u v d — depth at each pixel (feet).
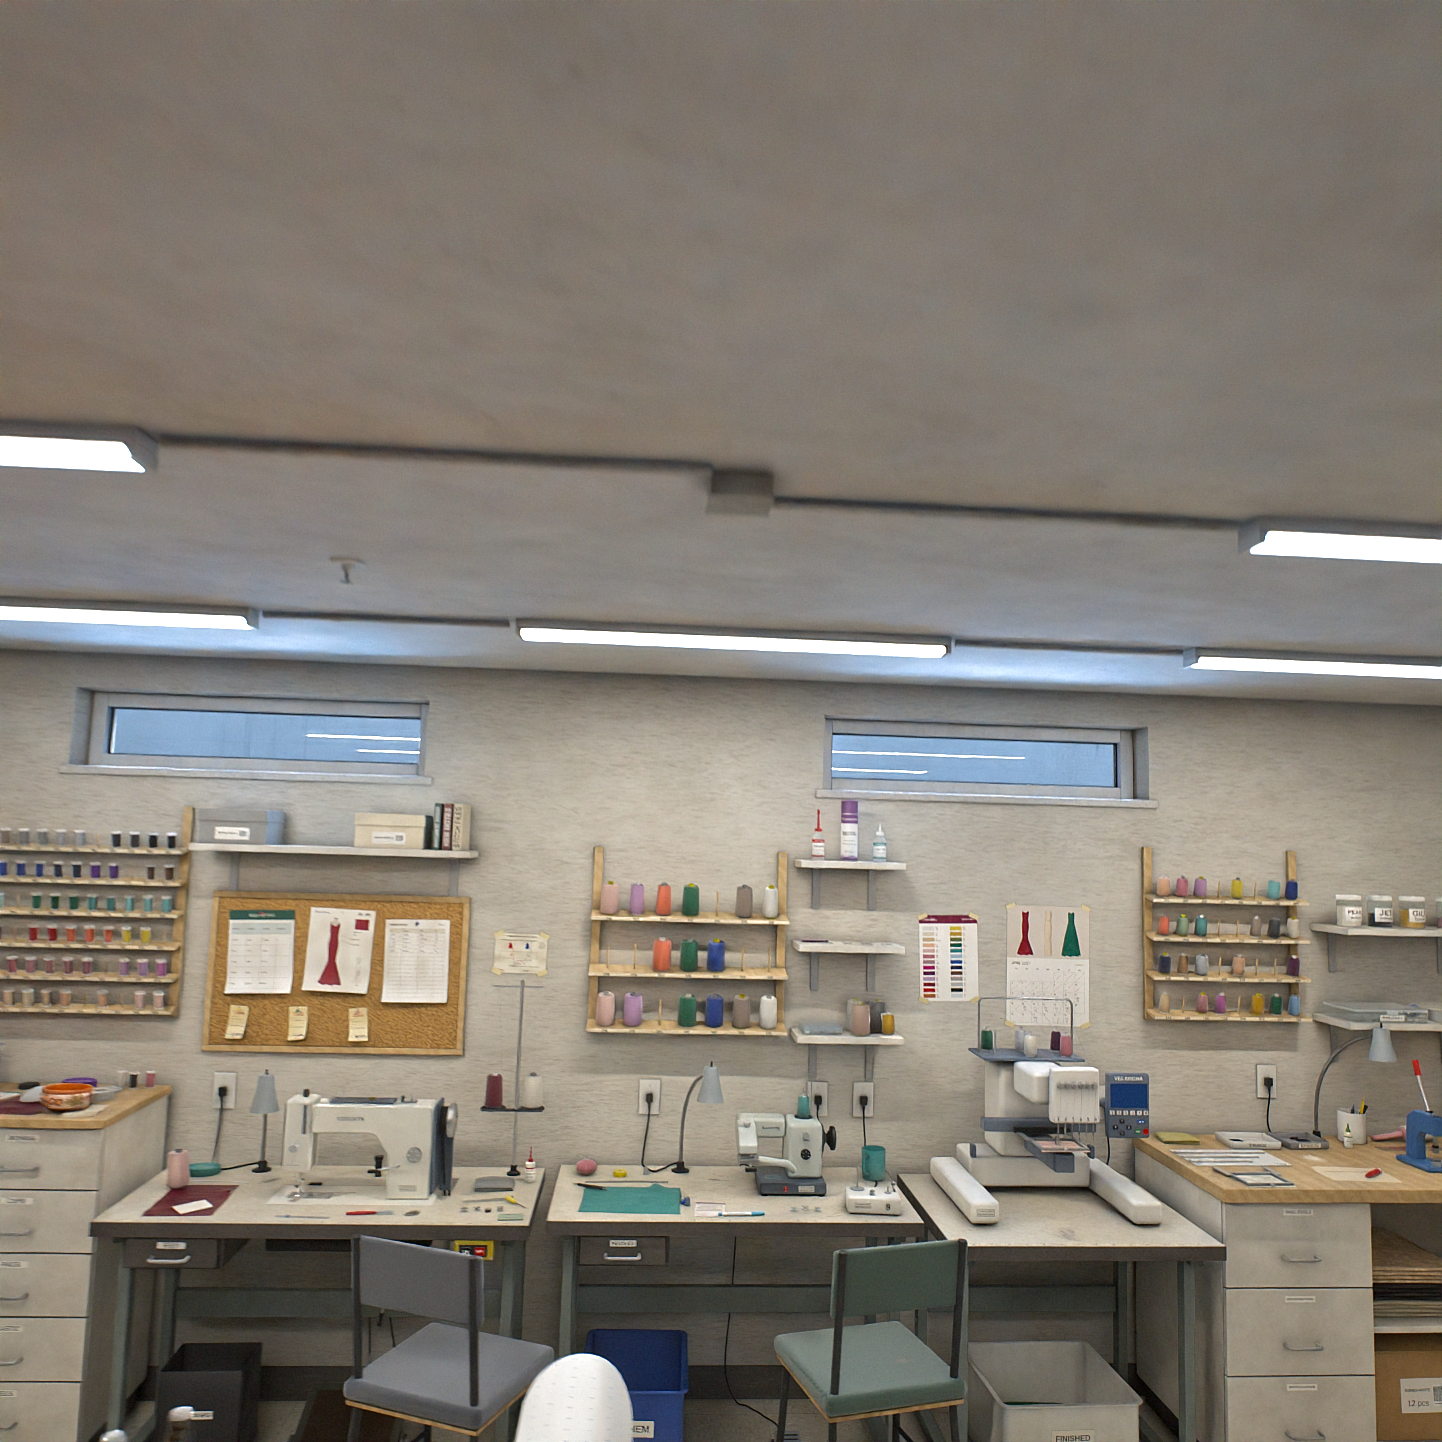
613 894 12.298
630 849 12.718
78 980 12.131
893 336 4.171
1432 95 2.760
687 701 12.948
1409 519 6.211
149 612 9.626
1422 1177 11.229
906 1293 9.293
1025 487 5.866
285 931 12.302
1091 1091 11.170
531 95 2.867
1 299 4.070
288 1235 10.099
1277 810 13.326
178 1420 4.754
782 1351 9.953
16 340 4.416
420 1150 10.892
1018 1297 12.036
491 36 2.657
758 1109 12.513
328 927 12.340
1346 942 13.214
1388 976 13.207
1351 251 3.486
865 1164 11.966
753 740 12.955
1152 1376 12.027
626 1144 12.368
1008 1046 12.791
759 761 12.934
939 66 2.716
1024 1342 11.951
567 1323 10.629
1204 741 13.351
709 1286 11.834
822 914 12.798
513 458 5.545
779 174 3.177
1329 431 4.966
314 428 5.303
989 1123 11.581
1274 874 13.239
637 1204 10.917
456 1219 10.357
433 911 12.447
